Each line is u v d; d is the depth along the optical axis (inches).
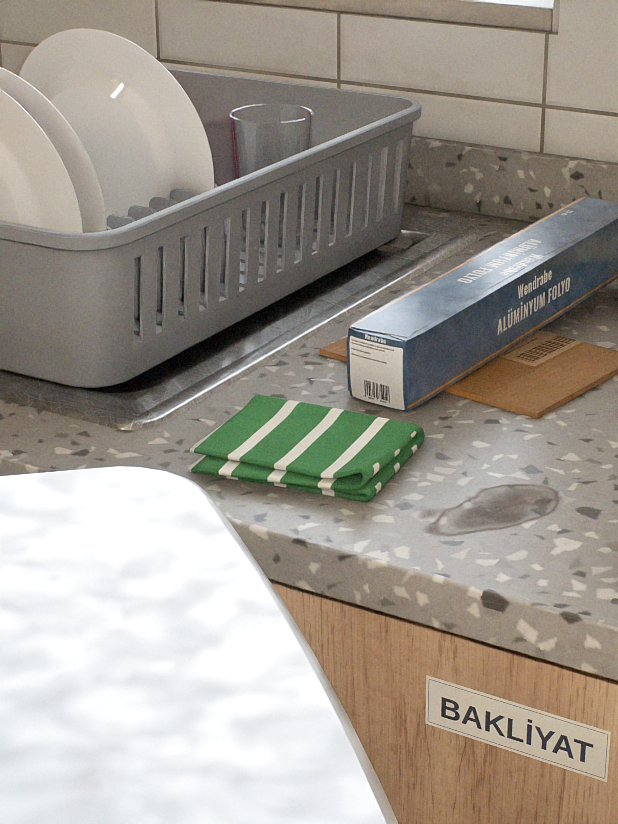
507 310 44.57
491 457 39.51
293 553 35.92
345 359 45.20
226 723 24.28
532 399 42.31
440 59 57.10
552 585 33.82
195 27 61.94
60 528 30.03
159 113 48.82
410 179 58.81
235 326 48.33
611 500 37.35
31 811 22.40
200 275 50.15
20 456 39.80
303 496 37.68
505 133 56.76
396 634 37.24
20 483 31.76
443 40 56.80
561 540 35.61
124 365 43.41
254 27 60.59
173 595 27.75
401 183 54.31
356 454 38.52
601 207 49.57
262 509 37.09
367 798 22.60
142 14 63.00
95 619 27.05
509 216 57.26
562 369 44.17
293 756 23.51
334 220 51.23
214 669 25.63
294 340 46.44
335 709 24.62
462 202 58.03
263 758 23.47
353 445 39.01
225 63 61.78
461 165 57.56
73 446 40.30
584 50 54.28
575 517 36.60
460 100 57.23
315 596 38.11
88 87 49.30
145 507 30.78
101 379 43.22
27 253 42.26
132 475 32.05
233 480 38.48
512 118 56.44
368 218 52.97
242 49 61.18
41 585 28.10
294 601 38.50
